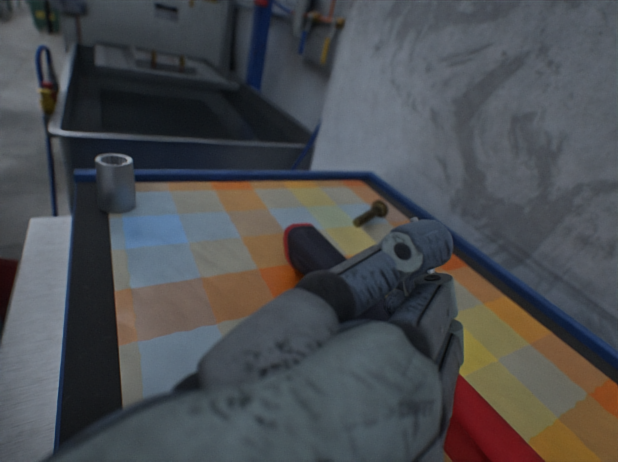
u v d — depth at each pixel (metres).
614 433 0.224
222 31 1.296
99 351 0.193
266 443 0.056
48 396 0.192
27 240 0.292
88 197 0.318
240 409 0.059
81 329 0.202
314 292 0.086
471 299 0.317
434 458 0.078
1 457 0.165
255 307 0.247
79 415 0.163
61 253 0.288
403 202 0.476
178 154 0.764
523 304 0.331
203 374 0.068
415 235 0.106
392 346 0.076
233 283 0.263
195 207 0.345
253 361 0.067
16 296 0.243
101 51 1.228
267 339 0.071
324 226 0.371
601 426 0.227
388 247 0.102
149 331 0.210
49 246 0.292
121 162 0.306
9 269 1.062
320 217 0.387
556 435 0.213
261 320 0.076
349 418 0.063
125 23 1.469
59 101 0.771
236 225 0.333
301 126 1.066
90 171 0.344
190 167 0.794
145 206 0.326
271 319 0.076
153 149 0.732
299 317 0.076
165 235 0.295
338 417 0.062
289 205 0.395
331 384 0.066
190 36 1.610
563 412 0.229
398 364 0.073
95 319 0.210
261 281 0.272
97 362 0.187
